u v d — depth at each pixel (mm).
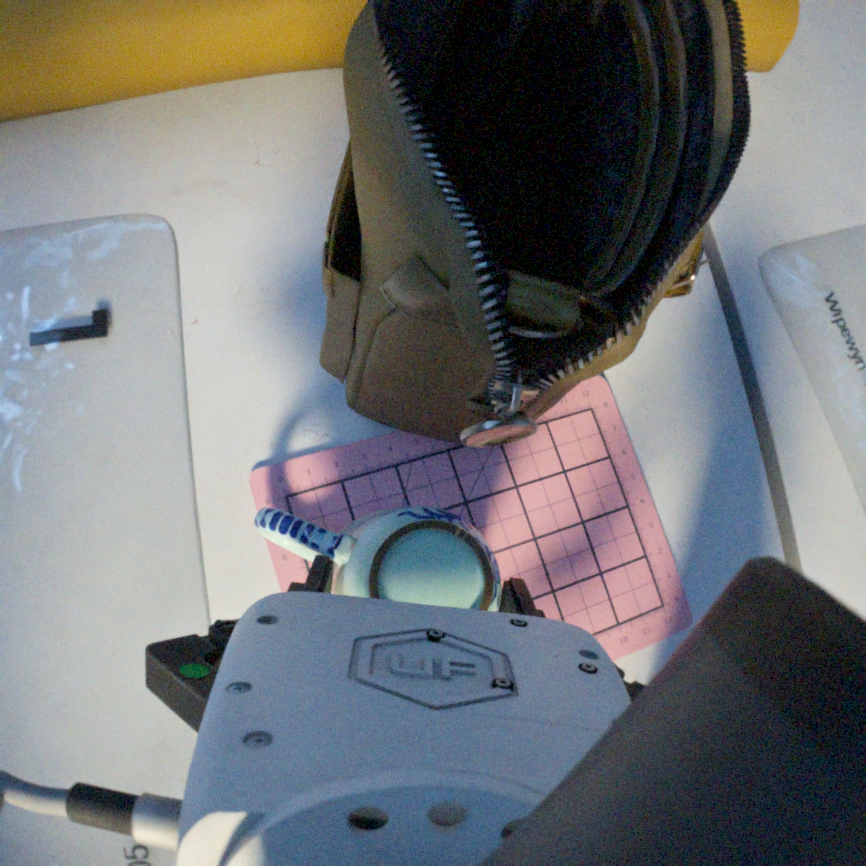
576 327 188
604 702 162
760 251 416
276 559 316
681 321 390
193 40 316
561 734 144
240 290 349
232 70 342
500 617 203
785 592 51
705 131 223
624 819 50
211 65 332
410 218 189
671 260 182
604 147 288
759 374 392
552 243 343
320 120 383
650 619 340
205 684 186
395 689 154
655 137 241
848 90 485
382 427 344
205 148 366
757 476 374
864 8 532
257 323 346
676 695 56
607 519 349
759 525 367
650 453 366
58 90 318
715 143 209
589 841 52
